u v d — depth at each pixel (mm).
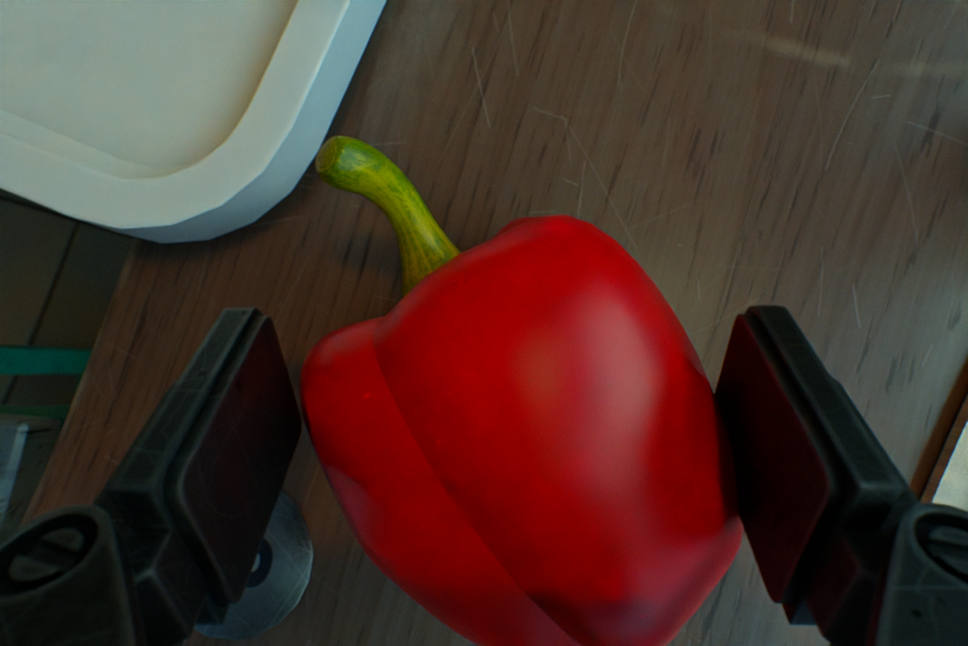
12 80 167
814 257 167
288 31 148
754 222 168
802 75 171
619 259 107
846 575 78
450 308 101
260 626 164
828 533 82
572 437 97
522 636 105
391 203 121
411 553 104
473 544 101
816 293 166
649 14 175
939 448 161
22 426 199
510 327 99
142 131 164
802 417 85
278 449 111
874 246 166
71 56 167
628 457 98
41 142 164
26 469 202
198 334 173
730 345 110
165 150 164
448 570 103
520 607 103
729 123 171
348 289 172
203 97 165
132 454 79
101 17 168
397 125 176
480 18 177
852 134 169
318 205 175
